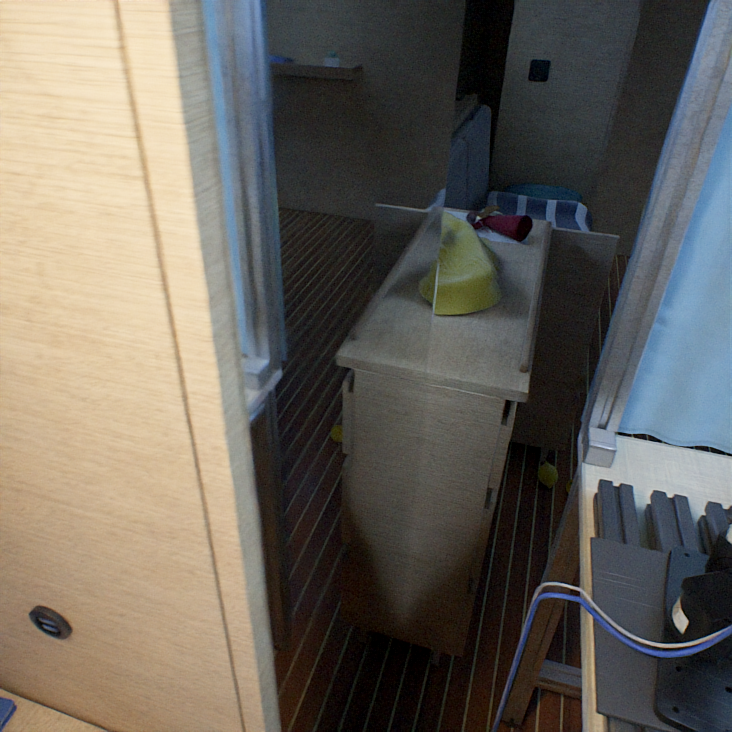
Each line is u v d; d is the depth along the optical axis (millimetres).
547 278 1654
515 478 1933
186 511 339
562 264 1620
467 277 1135
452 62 657
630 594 605
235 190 253
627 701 516
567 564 996
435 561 1211
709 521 708
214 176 240
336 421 481
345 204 397
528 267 1320
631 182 3250
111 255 254
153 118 216
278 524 392
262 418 330
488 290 1130
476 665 1414
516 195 2380
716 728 490
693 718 496
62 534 396
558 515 1808
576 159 2719
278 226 302
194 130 221
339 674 720
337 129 355
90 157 231
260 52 251
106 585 416
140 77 209
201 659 432
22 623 497
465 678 1387
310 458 432
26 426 342
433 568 1224
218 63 222
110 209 242
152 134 220
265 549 377
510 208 2315
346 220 405
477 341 1055
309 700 587
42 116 228
